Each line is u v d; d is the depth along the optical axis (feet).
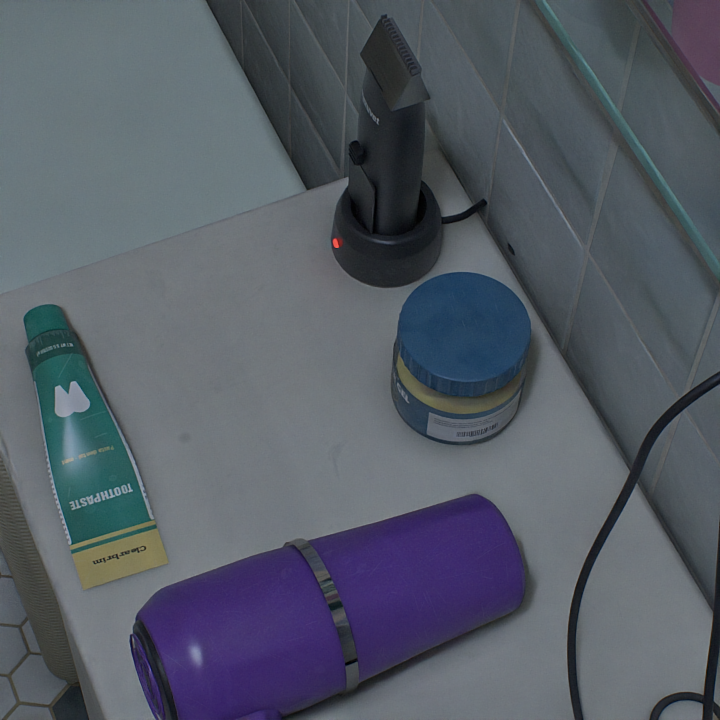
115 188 4.517
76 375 3.498
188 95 4.681
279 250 3.777
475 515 3.215
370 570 3.118
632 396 3.438
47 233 4.439
